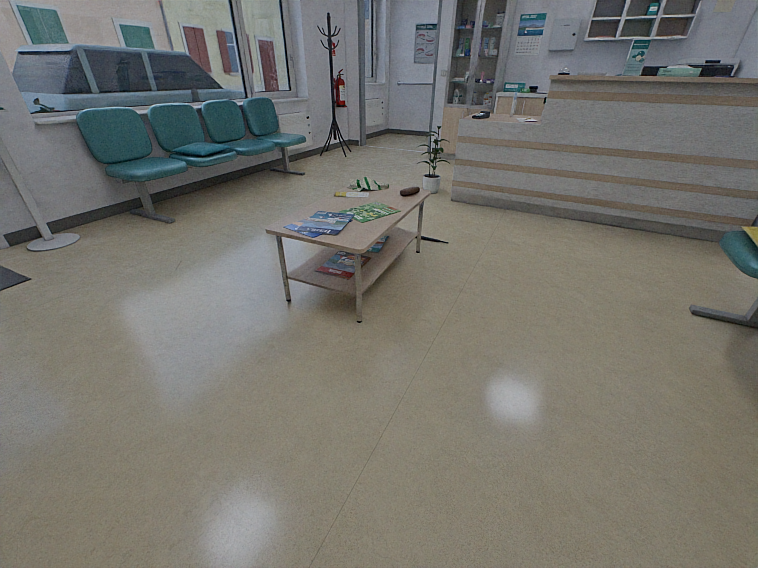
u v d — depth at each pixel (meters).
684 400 1.378
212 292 1.999
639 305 1.945
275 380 1.438
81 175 2.750
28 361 1.512
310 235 1.616
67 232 2.697
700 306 1.892
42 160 2.520
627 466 1.142
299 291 2.021
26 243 2.520
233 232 2.741
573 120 2.728
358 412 1.308
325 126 5.388
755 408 1.349
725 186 2.515
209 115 3.452
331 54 4.666
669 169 2.609
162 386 1.403
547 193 3.050
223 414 1.293
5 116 2.302
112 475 1.094
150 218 2.961
